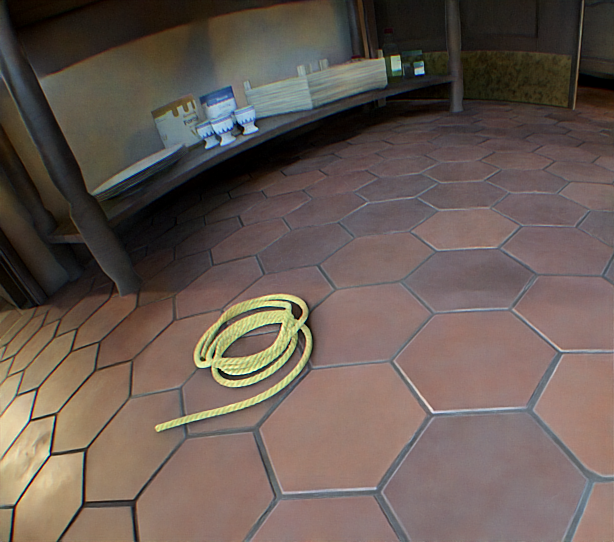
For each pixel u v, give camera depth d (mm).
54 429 396
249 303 480
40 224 512
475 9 924
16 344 555
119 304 550
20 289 601
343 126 1144
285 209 681
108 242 470
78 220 402
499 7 894
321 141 1024
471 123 1036
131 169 571
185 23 515
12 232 473
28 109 209
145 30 441
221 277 546
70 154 320
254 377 399
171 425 373
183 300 521
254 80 842
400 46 1139
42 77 308
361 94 834
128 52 451
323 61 843
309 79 668
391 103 1397
